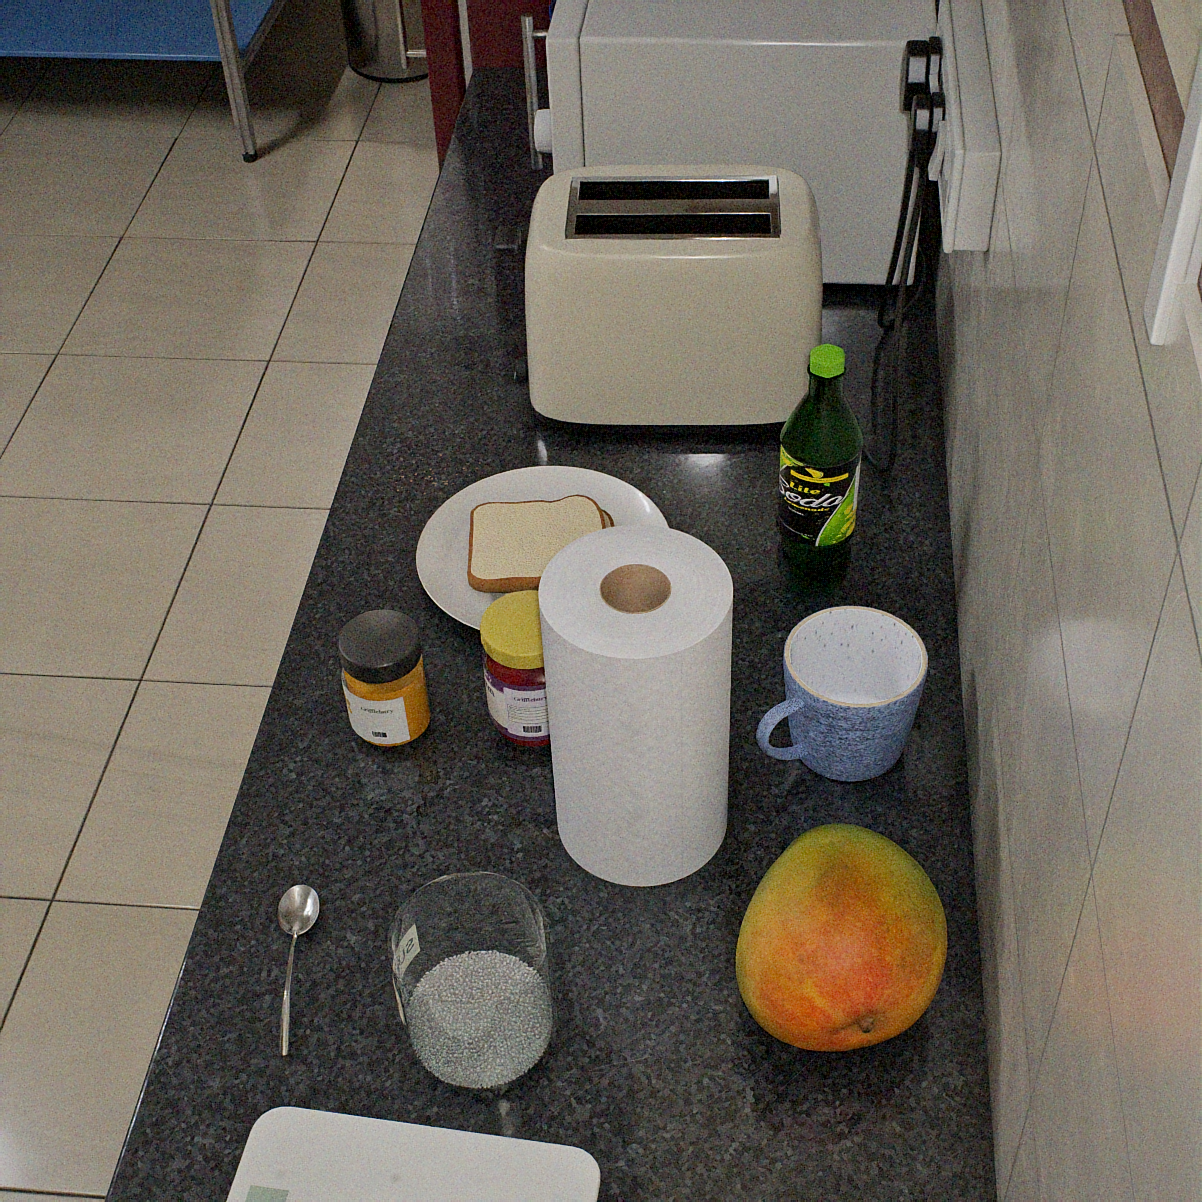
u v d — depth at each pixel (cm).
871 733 121.7
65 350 319.3
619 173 154.0
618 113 160.8
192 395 307.8
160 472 292.3
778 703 132.6
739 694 133.5
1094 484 82.0
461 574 143.8
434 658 137.5
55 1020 214.6
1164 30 74.7
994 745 113.0
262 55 403.2
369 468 155.1
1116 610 75.5
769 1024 106.1
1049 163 100.4
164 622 266.1
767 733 121.1
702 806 116.9
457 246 181.4
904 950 104.1
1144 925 67.4
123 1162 106.7
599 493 150.2
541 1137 107.0
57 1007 215.9
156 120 382.4
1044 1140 87.7
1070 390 89.8
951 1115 107.0
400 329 170.7
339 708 133.9
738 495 150.6
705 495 150.8
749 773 127.7
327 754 130.5
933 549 144.7
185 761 244.9
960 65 132.6
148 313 327.2
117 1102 206.0
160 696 254.3
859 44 153.8
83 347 319.8
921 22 155.9
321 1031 113.0
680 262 144.4
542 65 233.1
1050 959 88.3
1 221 353.4
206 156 369.7
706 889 120.2
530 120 177.2
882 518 147.7
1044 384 98.7
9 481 292.0
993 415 121.1
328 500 285.4
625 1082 109.5
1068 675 86.7
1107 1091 72.9
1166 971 63.5
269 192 357.9
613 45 156.1
